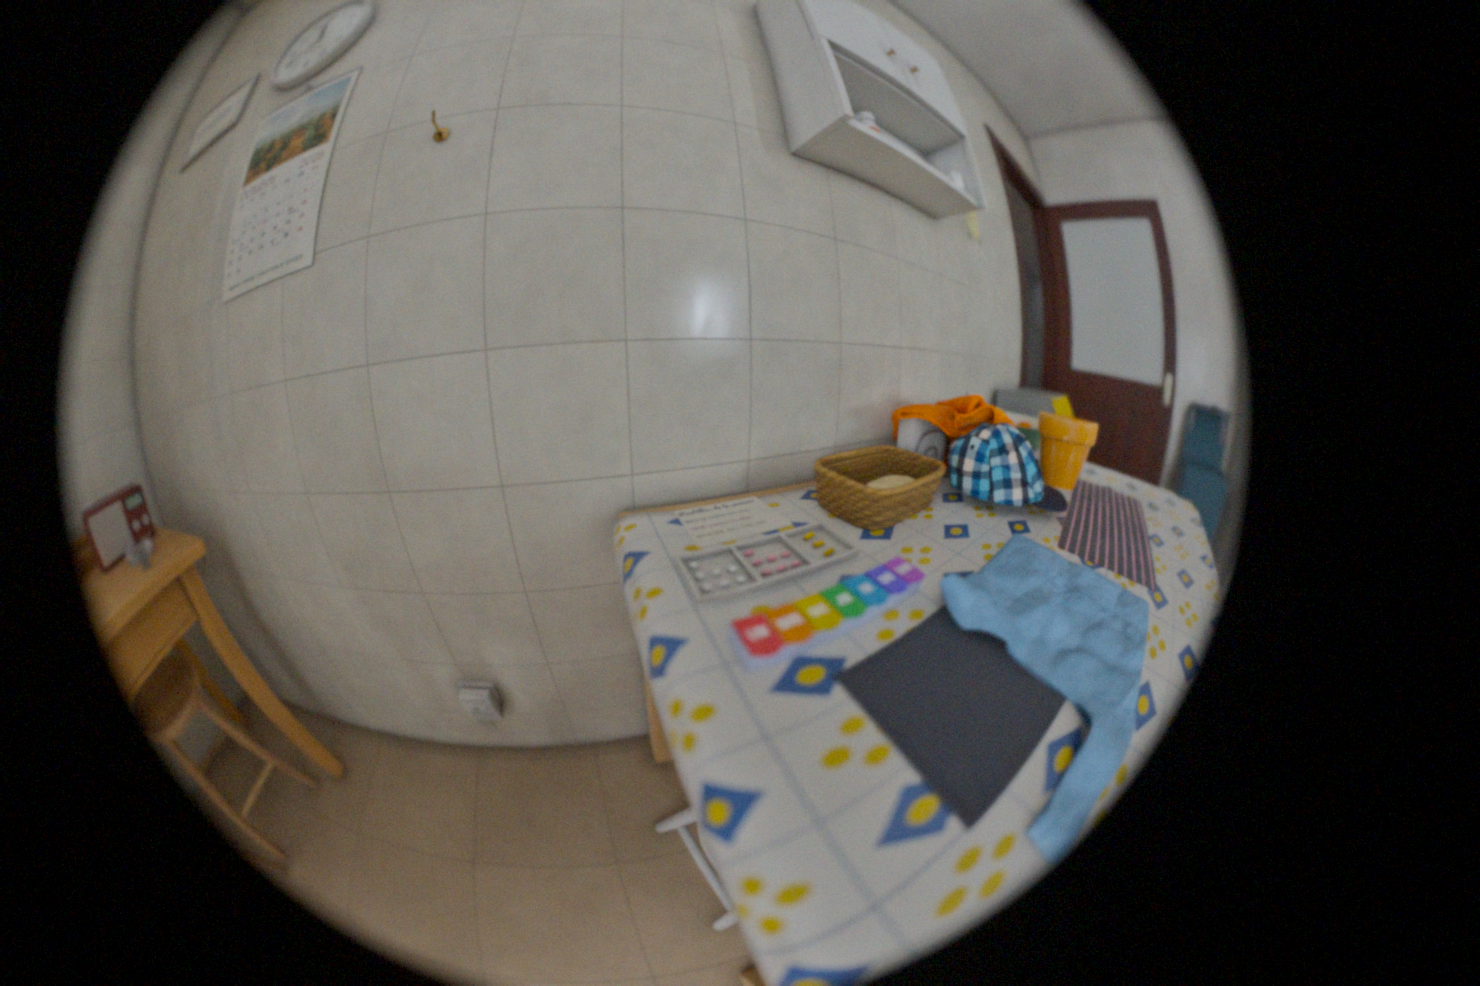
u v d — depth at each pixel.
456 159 0.355
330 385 0.371
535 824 0.370
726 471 0.553
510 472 0.470
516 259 0.415
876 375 0.600
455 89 0.316
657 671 0.229
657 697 0.221
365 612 0.442
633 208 0.437
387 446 0.414
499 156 0.371
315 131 0.244
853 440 0.614
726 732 0.155
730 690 0.189
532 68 0.339
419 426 0.423
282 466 0.359
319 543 0.399
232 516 0.321
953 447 0.434
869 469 0.535
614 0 0.318
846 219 0.520
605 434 0.493
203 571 0.278
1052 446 0.320
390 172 0.328
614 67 0.369
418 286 0.385
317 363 0.357
